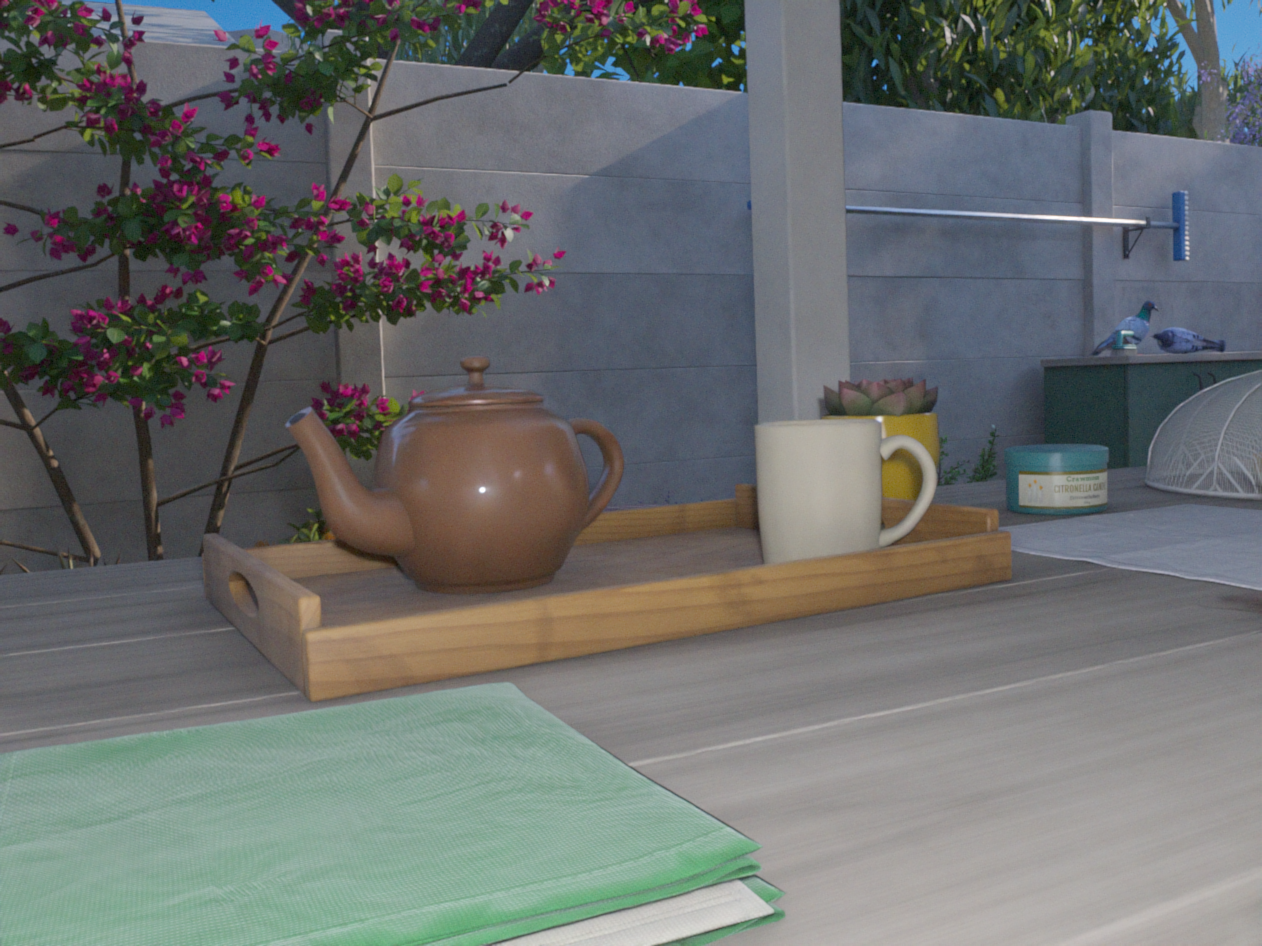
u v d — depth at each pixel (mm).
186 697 488
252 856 281
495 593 671
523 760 348
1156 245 4610
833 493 669
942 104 7237
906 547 642
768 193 1483
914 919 264
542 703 461
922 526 741
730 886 267
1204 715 407
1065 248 4376
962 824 319
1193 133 25160
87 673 538
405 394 3245
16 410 2720
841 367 1490
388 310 2920
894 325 4020
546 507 659
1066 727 402
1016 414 4301
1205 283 4759
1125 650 507
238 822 304
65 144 2821
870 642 544
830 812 333
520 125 3361
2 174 2763
